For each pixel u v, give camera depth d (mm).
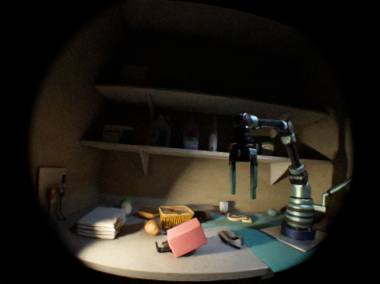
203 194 1083
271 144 968
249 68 1289
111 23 885
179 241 473
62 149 636
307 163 974
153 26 1127
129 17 1027
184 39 1260
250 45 1252
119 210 715
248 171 1142
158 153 1014
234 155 431
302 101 1258
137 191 1041
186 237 480
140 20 1063
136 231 636
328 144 967
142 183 1053
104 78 954
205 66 1246
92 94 842
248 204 1102
